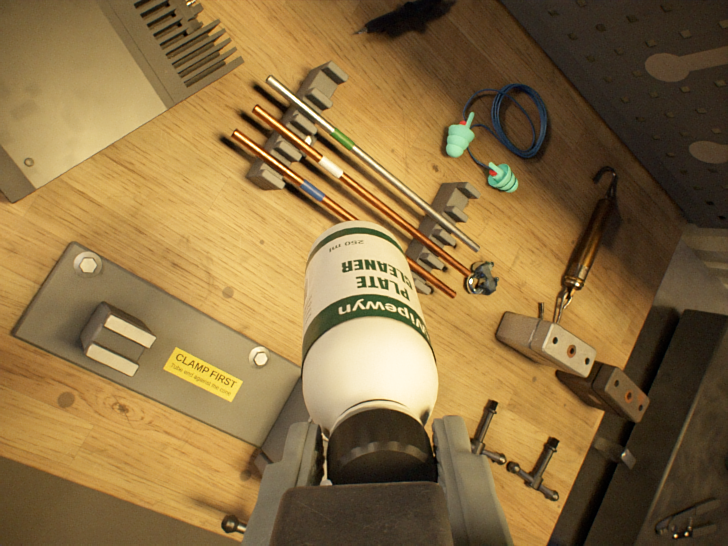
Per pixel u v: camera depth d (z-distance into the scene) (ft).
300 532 0.330
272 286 1.934
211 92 1.786
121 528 4.634
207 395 1.817
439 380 2.304
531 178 2.453
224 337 1.828
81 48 1.455
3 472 4.204
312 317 0.796
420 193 2.188
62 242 1.623
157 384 1.741
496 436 2.477
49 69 1.425
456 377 2.345
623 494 3.039
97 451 1.712
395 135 2.115
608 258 2.729
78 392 1.674
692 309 3.292
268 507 0.529
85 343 1.498
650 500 2.924
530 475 2.545
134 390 1.715
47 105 1.430
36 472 4.307
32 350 1.609
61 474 1.670
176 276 1.781
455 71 2.220
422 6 2.067
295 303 1.979
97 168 1.651
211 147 1.800
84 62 1.461
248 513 1.958
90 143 1.482
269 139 1.872
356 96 2.026
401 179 2.143
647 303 2.896
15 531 4.272
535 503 2.626
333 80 1.866
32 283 1.596
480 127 2.300
